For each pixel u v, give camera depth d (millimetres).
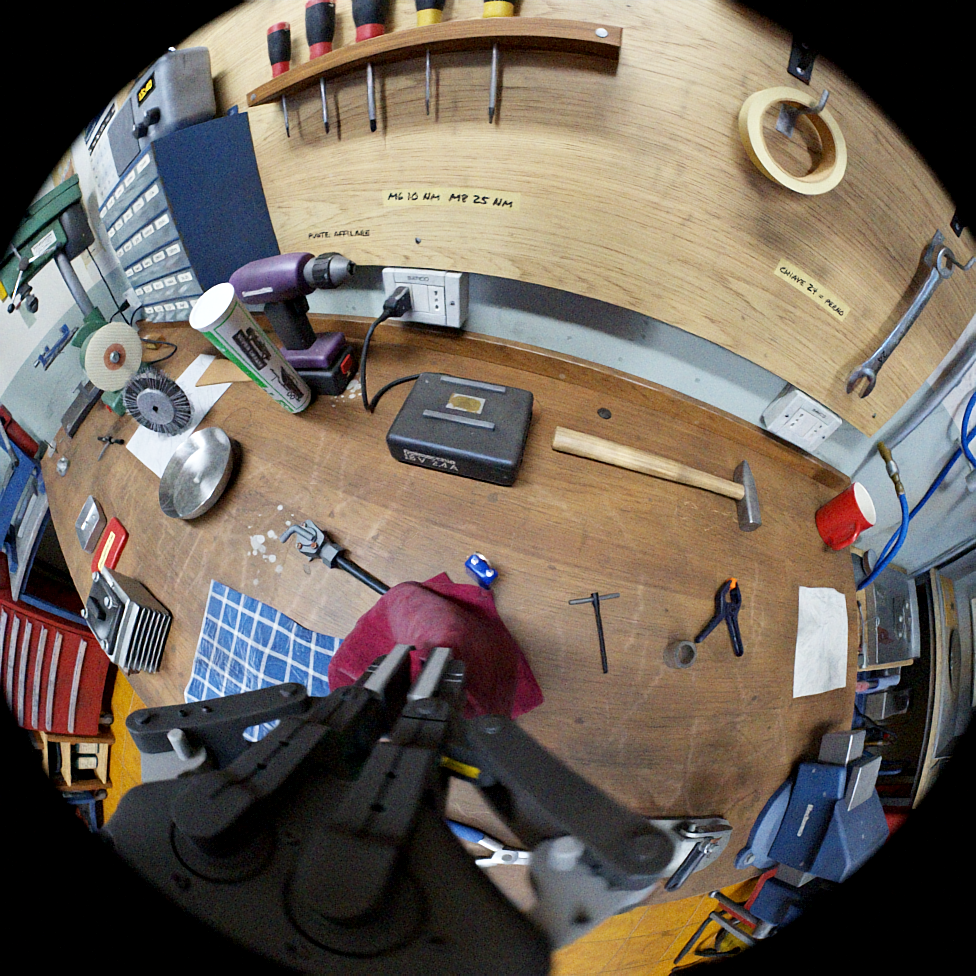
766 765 176
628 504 358
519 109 160
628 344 389
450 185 248
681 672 256
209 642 234
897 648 309
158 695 178
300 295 293
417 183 250
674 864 119
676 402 414
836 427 289
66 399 503
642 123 141
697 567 318
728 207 175
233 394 428
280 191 257
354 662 222
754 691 234
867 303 150
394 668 93
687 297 278
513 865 145
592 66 103
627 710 239
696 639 265
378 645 240
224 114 121
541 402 434
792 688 226
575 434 377
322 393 419
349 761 61
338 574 298
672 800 177
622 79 107
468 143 201
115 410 374
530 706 236
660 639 276
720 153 133
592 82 118
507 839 165
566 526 341
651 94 111
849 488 290
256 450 370
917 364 138
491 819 178
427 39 79
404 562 311
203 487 320
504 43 88
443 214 281
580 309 371
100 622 144
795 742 183
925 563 364
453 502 349
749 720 215
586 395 448
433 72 128
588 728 231
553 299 371
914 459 239
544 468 378
